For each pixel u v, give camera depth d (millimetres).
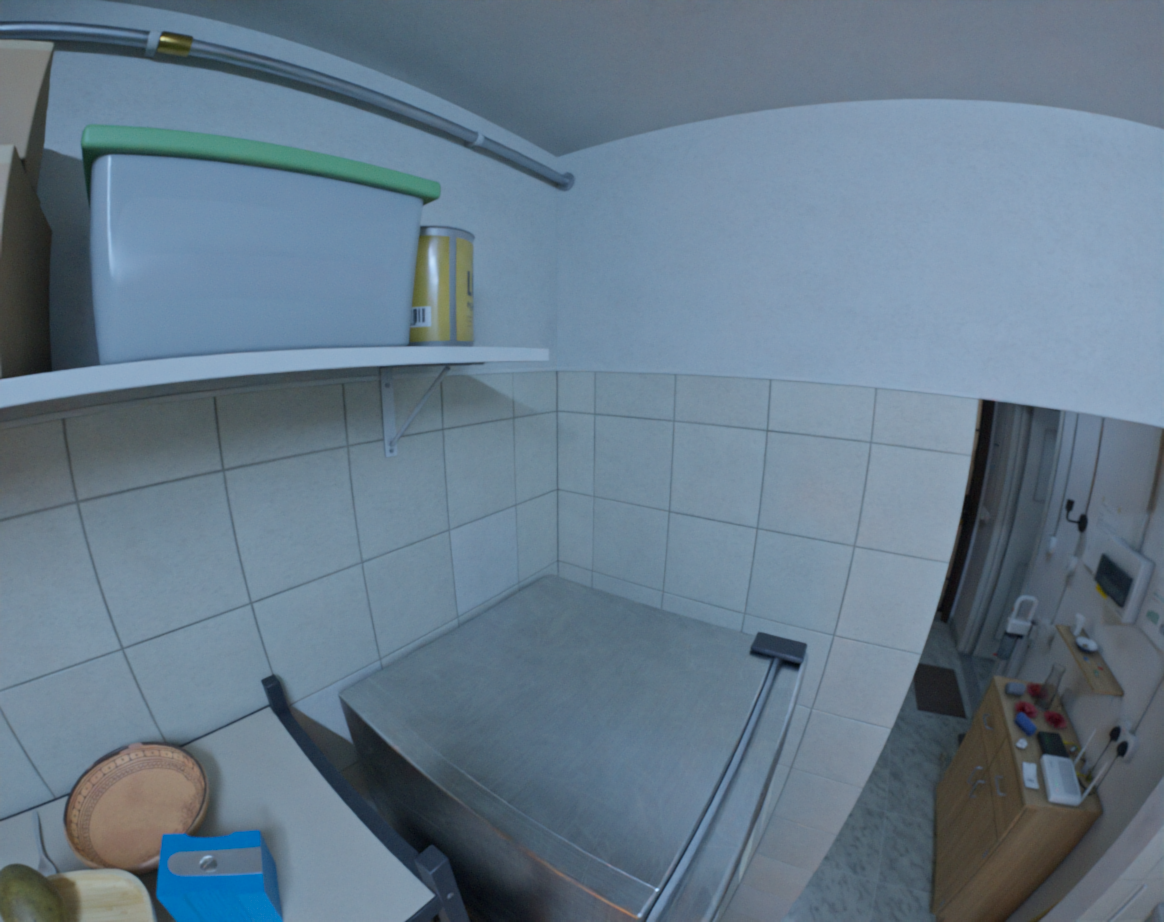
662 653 757
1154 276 321
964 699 2212
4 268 148
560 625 854
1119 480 1025
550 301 1027
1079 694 1004
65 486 330
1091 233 385
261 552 557
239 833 292
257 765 441
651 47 530
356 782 707
